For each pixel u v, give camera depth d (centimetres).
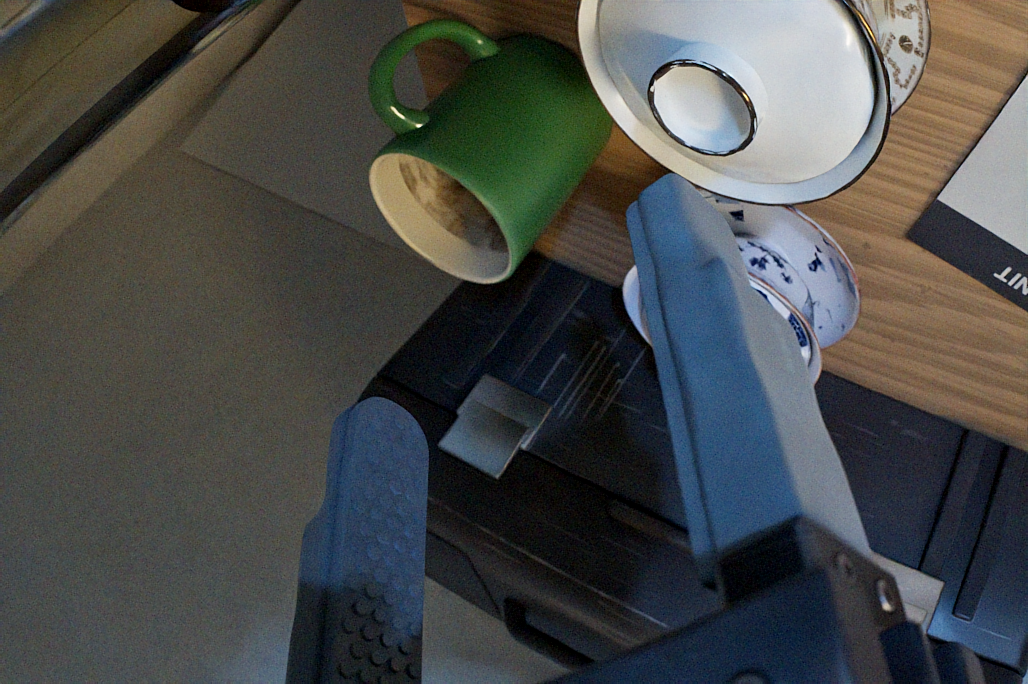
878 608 8.3
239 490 73.7
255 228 96.0
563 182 37.8
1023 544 36.6
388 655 13.7
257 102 108.2
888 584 9.0
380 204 39.6
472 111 36.0
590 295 50.8
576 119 38.0
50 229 98.7
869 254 37.5
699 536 9.2
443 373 47.9
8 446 79.2
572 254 51.6
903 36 26.5
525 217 35.8
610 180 44.4
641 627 37.6
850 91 24.0
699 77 25.4
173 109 110.6
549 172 36.7
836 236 38.0
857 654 6.0
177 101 110.8
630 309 42.0
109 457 77.3
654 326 11.9
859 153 25.9
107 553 70.2
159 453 77.2
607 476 42.5
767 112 25.4
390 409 17.7
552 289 51.4
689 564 38.8
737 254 13.8
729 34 24.2
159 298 90.7
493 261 39.9
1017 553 36.3
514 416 44.9
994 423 40.4
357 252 91.4
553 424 44.9
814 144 25.9
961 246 33.6
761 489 8.9
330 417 78.0
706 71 25.0
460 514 42.3
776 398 10.0
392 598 14.5
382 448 16.7
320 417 78.1
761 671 6.3
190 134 108.4
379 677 13.2
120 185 104.9
